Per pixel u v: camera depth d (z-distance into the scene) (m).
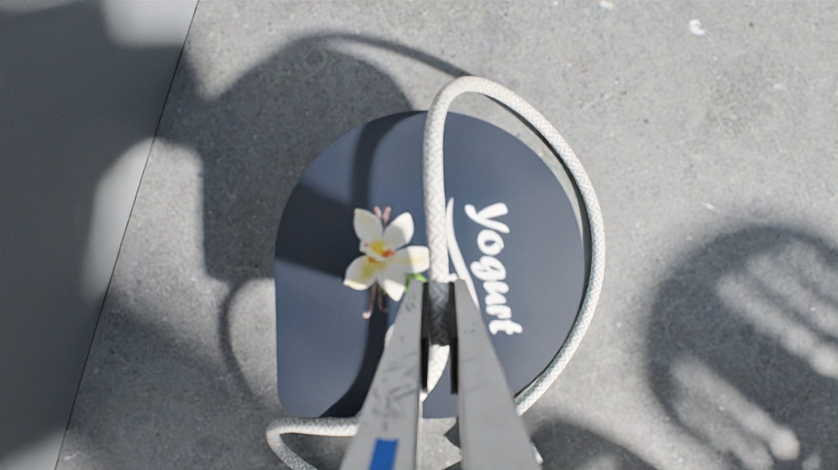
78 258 0.234
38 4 0.170
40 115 0.186
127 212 0.259
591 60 0.250
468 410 0.116
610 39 0.249
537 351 0.197
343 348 0.200
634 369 0.256
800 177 0.249
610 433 0.258
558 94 0.252
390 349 0.138
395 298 0.198
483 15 0.251
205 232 0.261
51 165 0.200
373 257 0.198
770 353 0.254
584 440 0.259
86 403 0.267
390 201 0.197
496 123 0.253
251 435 0.265
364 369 0.200
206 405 0.265
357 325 0.199
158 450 0.267
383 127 0.195
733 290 0.253
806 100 0.247
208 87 0.257
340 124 0.256
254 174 0.259
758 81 0.248
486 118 0.253
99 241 0.245
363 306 0.199
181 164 0.260
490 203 0.195
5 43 0.163
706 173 0.251
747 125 0.249
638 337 0.256
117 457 0.268
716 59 0.248
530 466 0.101
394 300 0.198
